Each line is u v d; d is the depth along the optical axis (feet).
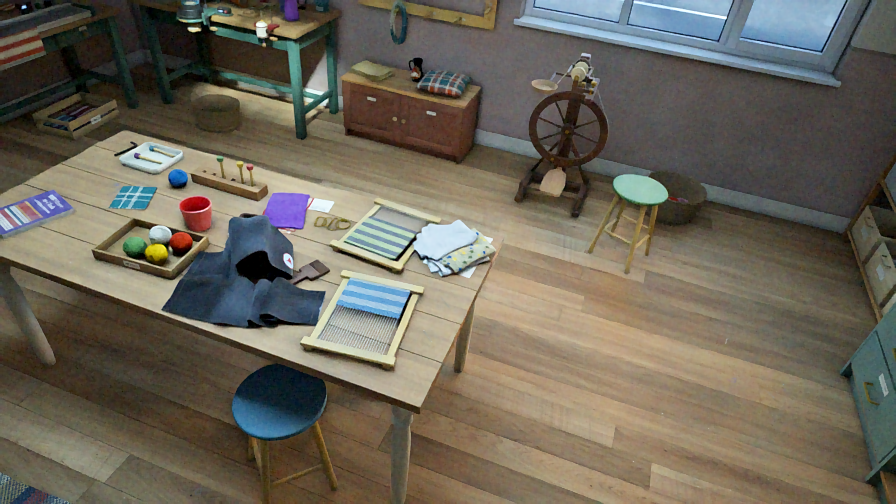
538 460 7.426
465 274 6.496
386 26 13.189
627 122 12.541
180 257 6.290
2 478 6.647
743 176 12.346
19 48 10.856
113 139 8.168
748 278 10.803
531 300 9.813
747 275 10.873
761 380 8.829
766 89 11.217
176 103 14.458
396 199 11.892
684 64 11.468
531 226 11.539
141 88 14.953
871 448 7.901
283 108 14.738
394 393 5.134
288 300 5.822
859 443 8.059
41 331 7.604
